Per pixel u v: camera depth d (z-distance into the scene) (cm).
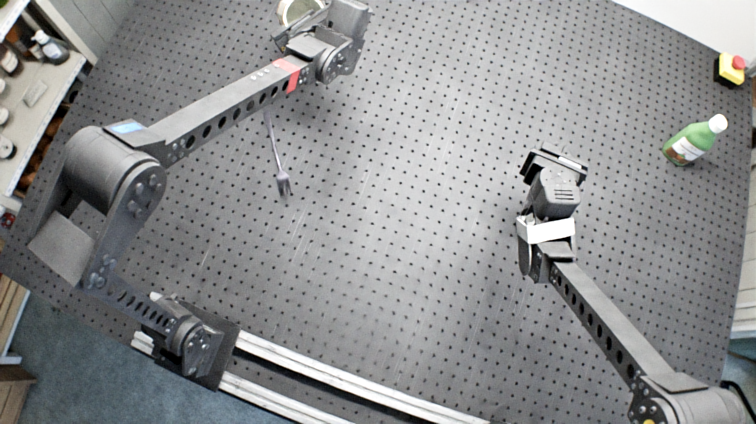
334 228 95.5
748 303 137.6
